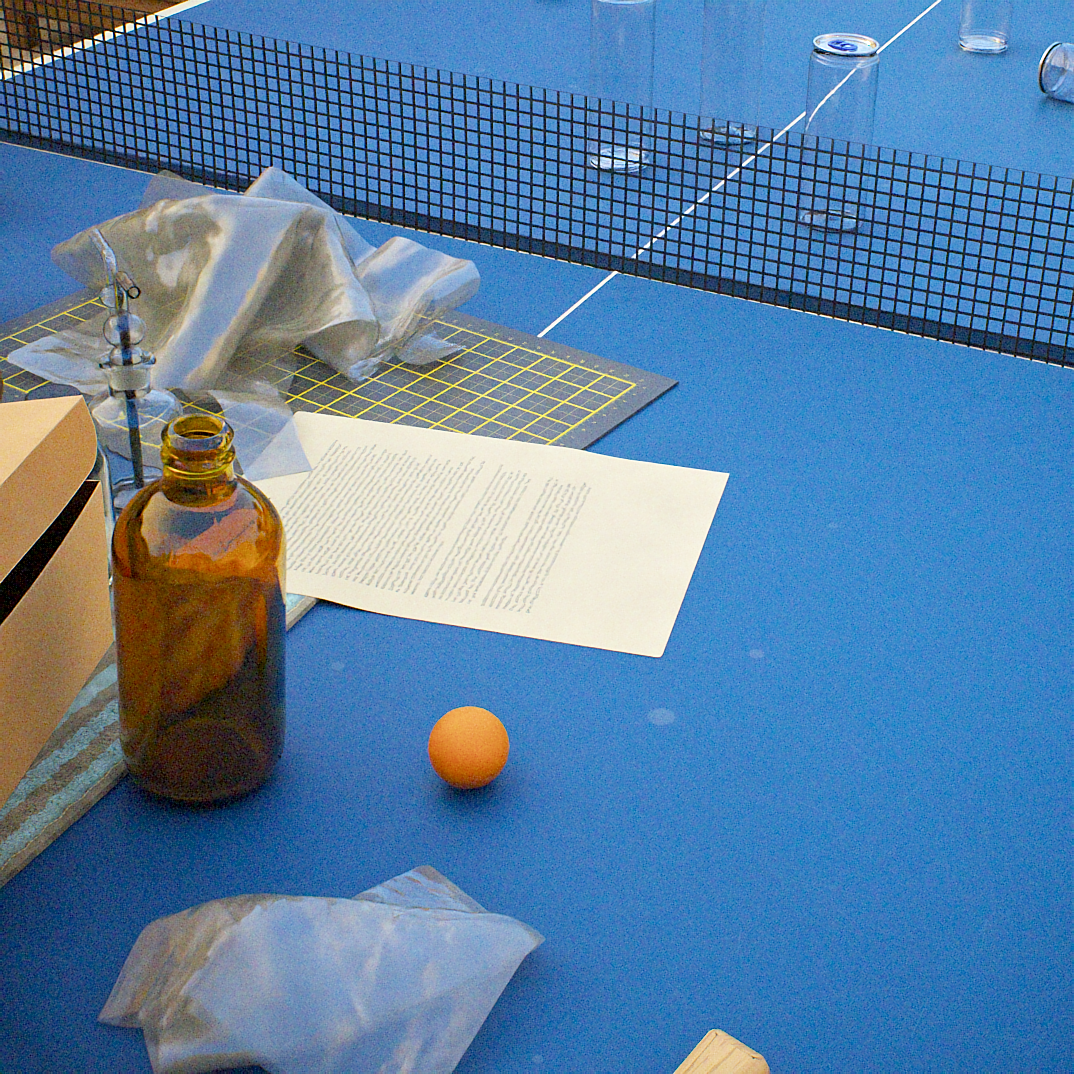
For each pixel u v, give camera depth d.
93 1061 0.752
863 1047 0.773
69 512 0.968
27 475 0.877
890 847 0.884
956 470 1.213
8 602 1.001
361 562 1.083
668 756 0.939
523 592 1.066
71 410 0.923
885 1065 0.765
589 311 1.413
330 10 2.115
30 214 1.545
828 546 1.124
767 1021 0.784
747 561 1.105
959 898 0.855
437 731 0.899
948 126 1.829
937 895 0.856
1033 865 0.876
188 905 0.833
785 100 1.883
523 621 1.040
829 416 1.274
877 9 2.200
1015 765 0.943
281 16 2.086
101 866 0.853
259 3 2.130
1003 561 1.115
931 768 0.938
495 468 1.188
